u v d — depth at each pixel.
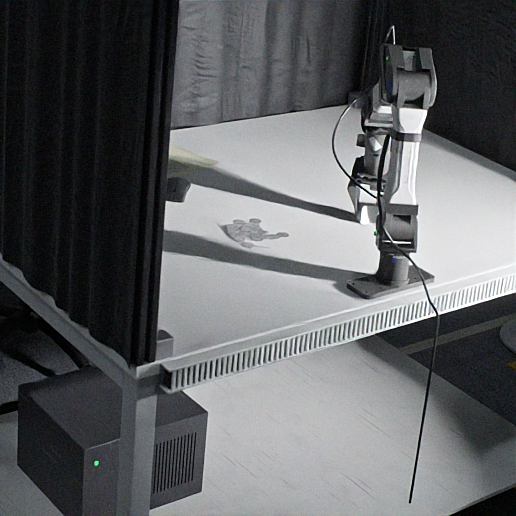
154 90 2.088
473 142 3.531
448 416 3.550
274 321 2.482
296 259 2.755
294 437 3.373
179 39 3.353
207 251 2.746
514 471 3.327
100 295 2.304
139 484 2.382
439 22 3.559
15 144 2.497
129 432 2.345
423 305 2.656
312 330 2.472
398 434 3.438
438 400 3.625
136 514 2.404
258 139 3.432
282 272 2.688
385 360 3.809
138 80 2.108
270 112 3.640
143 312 2.234
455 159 3.453
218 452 3.271
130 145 2.160
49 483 2.992
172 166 3.182
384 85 2.628
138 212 2.157
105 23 2.151
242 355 2.377
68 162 2.330
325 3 3.616
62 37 2.287
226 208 2.973
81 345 2.440
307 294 2.605
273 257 2.752
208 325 2.439
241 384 3.595
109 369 2.368
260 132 3.486
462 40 3.512
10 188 2.537
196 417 3.006
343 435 3.406
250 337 2.417
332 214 3.007
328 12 3.637
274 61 3.585
